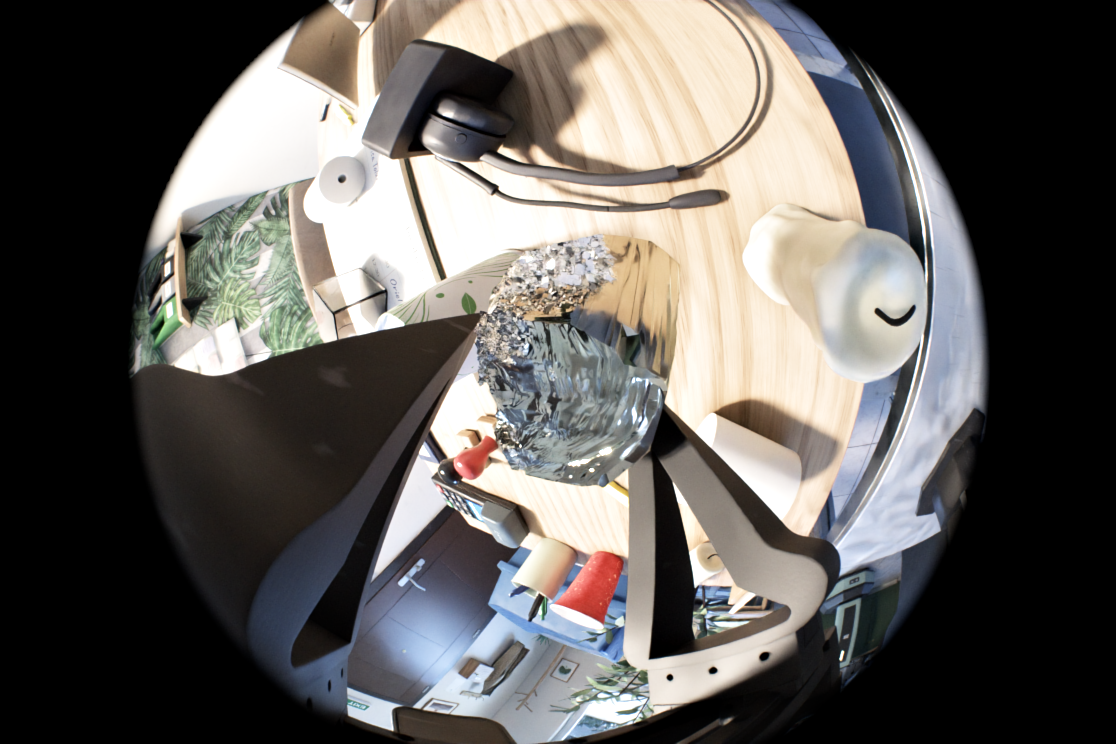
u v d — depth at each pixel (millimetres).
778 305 136
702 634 281
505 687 1465
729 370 171
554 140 151
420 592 1204
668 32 71
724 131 103
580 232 178
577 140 145
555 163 160
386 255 265
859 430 647
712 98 93
